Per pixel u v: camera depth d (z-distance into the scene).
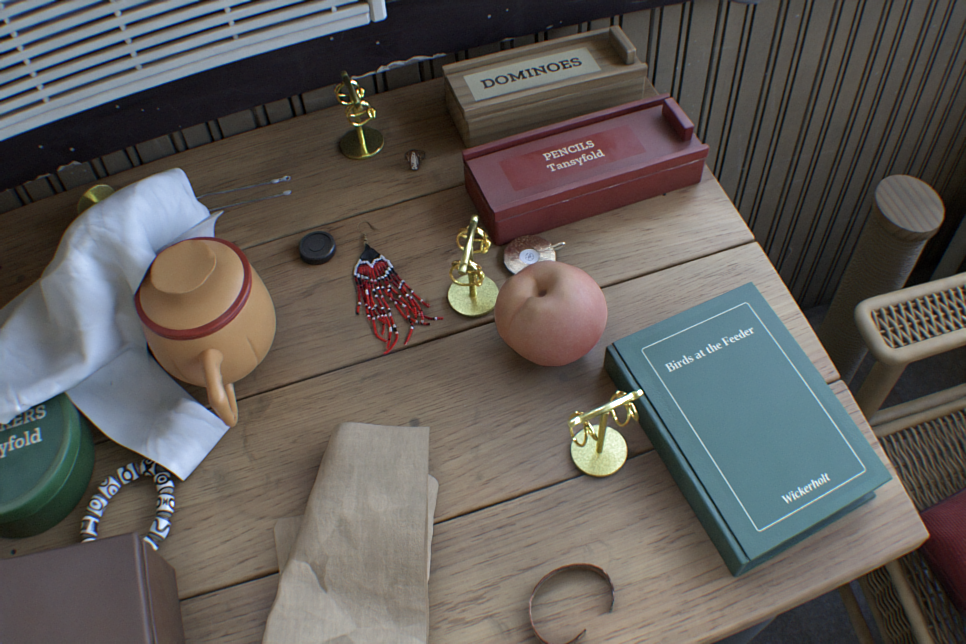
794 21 0.964
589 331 0.634
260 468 0.646
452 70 0.804
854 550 0.590
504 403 0.668
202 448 0.644
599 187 0.732
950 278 0.839
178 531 0.620
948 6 1.020
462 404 0.669
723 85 1.018
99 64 0.591
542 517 0.618
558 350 0.633
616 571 0.594
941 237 1.546
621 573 0.593
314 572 0.588
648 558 0.597
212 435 0.649
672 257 0.736
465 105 0.781
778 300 0.708
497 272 0.734
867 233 1.145
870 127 1.185
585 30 0.886
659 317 0.704
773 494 0.586
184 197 0.702
